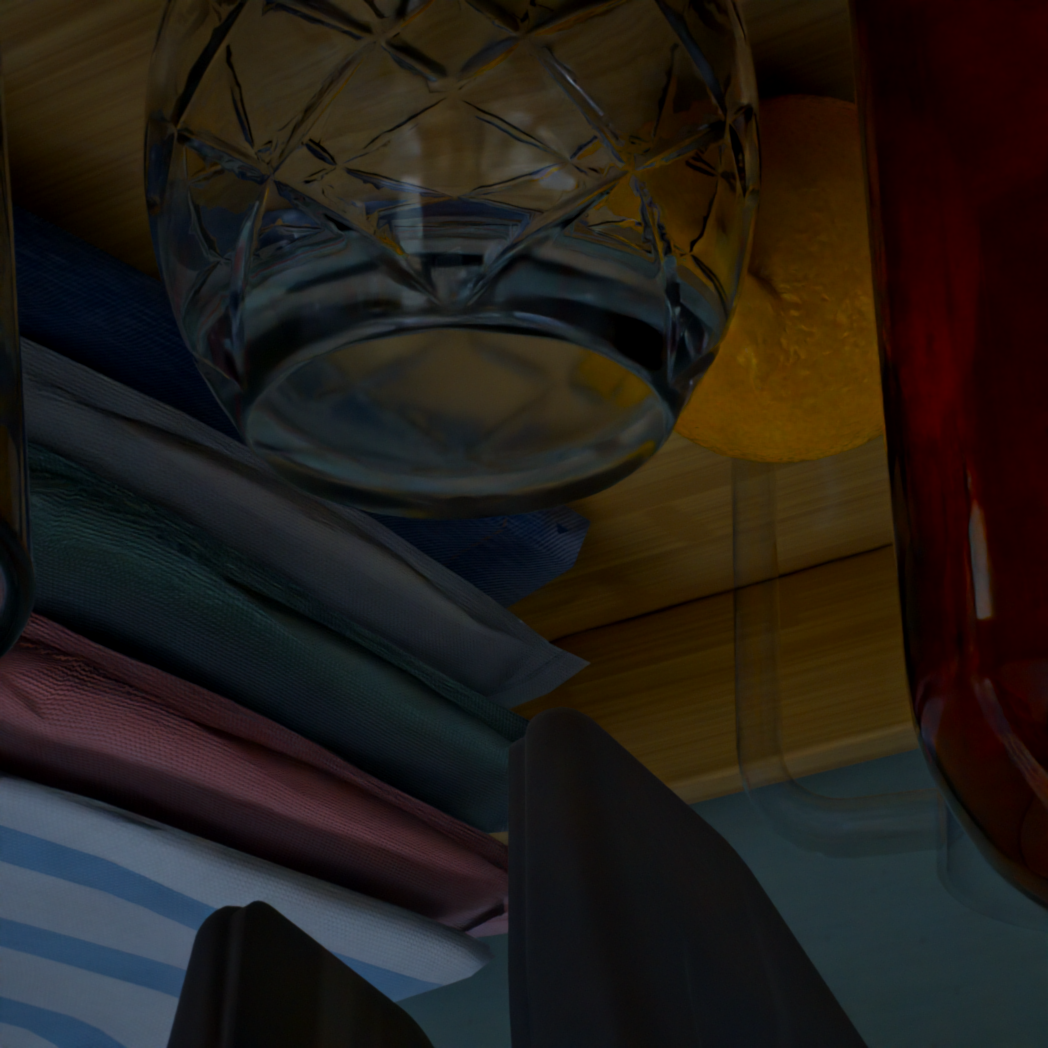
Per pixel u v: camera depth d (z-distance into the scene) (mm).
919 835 653
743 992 111
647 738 681
